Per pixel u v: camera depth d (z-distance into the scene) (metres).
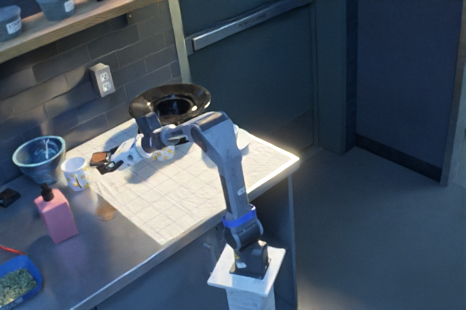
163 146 1.423
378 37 2.754
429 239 2.540
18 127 1.719
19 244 1.491
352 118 3.133
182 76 2.125
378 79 2.891
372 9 2.697
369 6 2.702
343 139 3.149
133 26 1.881
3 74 1.615
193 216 1.513
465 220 2.615
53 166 1.665
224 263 1.400
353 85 3.009
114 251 1.428
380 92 2.924
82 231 1.512
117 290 1.354
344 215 2.763
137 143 1.516
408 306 2.224
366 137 3.171
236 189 1.225
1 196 1.669
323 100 3.089
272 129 2.981
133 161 1.519
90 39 1.783
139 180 1.689
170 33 2.005
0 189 1.735
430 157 2.861
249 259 1.327
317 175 3.074
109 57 1.862
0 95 1.634
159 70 2.037
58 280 1.356
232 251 1.434
